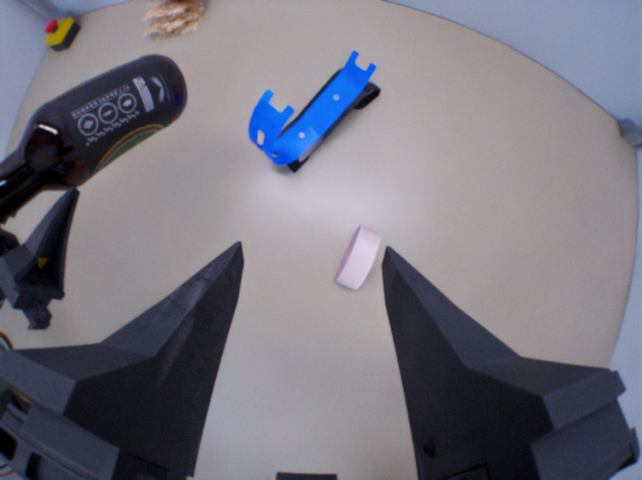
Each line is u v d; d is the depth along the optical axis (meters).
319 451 0.338
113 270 0.357
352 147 0.340
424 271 0.334
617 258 0.312
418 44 0.337
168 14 0.307
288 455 0.340
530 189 0.326
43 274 0.143
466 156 0.332
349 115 0.341
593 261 0.317
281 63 0.346
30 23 0.285
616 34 0.156
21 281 0.108
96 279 0.359
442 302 0.069
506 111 0.329
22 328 0.373
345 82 0.296
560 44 0.254
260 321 0.344
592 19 0.167
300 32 0.346
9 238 0.126
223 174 0.348
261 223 0.345
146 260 0.353
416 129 0.336
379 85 0.339
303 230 0.342
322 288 0.341
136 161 0.356
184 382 0.060
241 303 0.345
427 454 0.056
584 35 0.204
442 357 0.058
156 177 0.354
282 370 0.342
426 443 0.058
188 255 0.350
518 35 0.292
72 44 0.375
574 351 0.317
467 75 0.332
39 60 0.378
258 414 0.343
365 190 0.339
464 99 0.333
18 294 0.104
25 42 0.304
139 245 0.354
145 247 0.354
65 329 0.363
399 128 0.337
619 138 0.311
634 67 0.176
